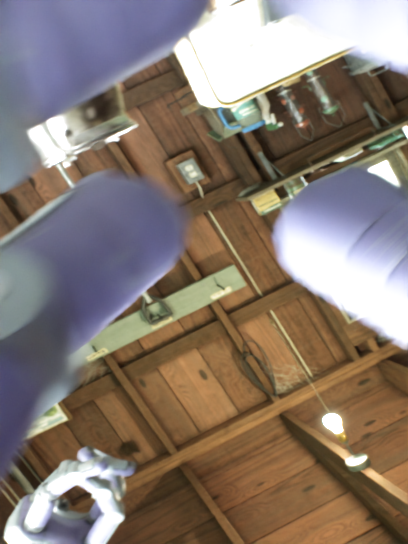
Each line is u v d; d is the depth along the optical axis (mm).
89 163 3857
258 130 3995
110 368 4040
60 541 882
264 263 4111
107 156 3869
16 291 98
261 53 847
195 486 3782
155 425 4038
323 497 3803
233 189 3969
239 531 3809
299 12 77
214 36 819
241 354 4115
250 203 4046
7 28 66
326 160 3784
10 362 94
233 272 3969
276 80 874
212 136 3749
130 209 108
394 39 70
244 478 4094
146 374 4079
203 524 3928
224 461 4219
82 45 70
